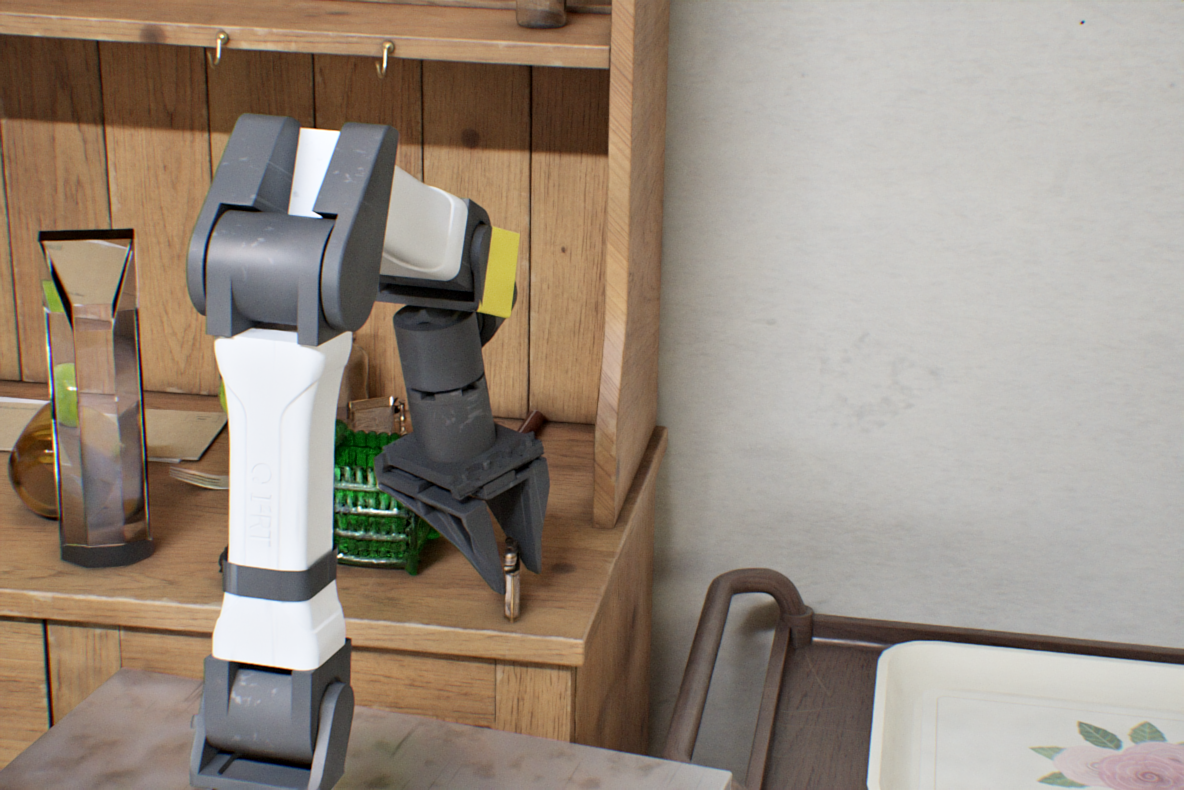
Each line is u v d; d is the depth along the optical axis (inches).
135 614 60.69
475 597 61.03
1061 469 73.53
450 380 57.19
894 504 75.01
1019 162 70.21
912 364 73.16
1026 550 74.75
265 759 49.89
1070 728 68.00
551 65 63.08
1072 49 68.73
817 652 72.89
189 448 71.32
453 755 56.29
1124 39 68.36
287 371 46.31
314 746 48.42
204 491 68.20
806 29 69.92
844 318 73.01
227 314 46.25
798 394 74.23
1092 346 71.88
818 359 73.67
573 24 65.93
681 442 75.59
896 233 71.70
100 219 74.96
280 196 47.93
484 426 58.34
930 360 73.00
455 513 57.67
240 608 47.94
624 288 64.86
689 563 77.14
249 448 46.98
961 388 73.15
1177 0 67.71
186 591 61.14
